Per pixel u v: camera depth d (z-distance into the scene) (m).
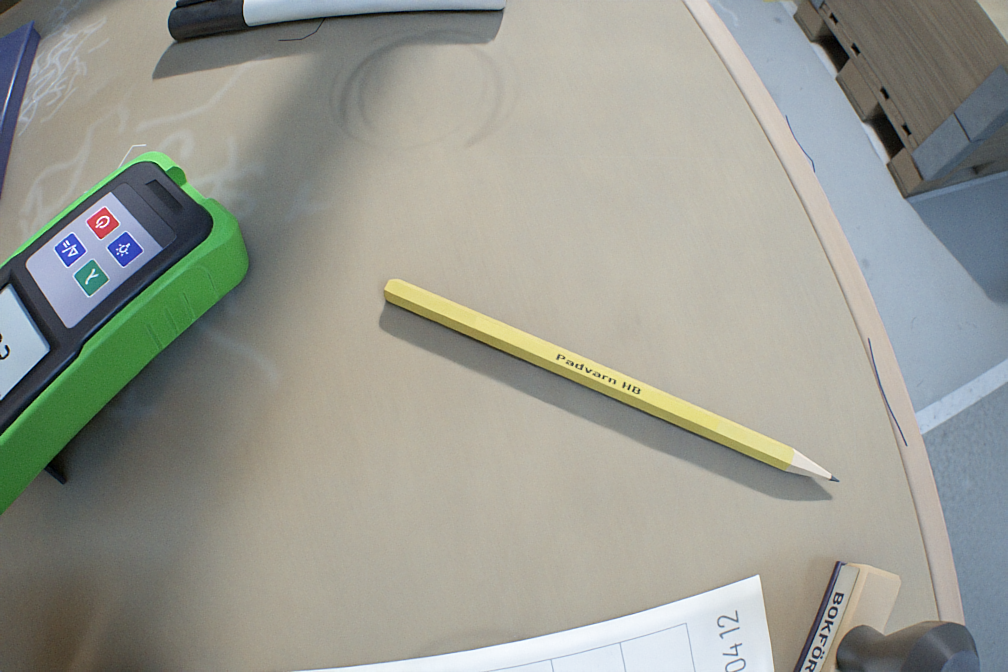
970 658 0.096
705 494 0.171
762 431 0.175
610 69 0.205
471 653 0.158
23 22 0.224
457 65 0.205
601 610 0.163
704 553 0.166
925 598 0.161
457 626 0.161
